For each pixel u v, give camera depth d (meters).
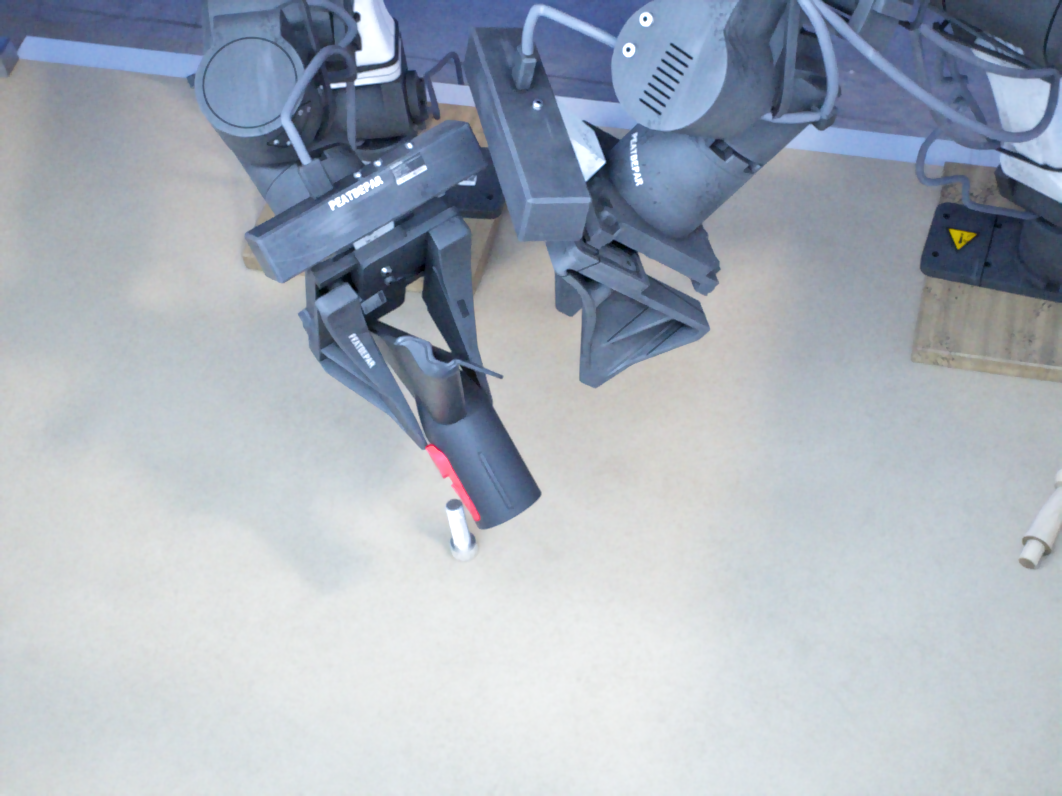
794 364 1.357
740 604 1.240
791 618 1.229
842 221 1.437
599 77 2.768
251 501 1.330
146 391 1.401
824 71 0.832
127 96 1.604
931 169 1.461
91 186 1.541
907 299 1.384
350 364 0.997
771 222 1.443
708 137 0.809
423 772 1.188
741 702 1.196
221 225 1.499
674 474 1.308
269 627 1.265
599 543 1.280
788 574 1.250
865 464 1.298
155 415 1.386
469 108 1.527
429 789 1.180
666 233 0.869
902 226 1.428
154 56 1.636
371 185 0.894
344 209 0.892
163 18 2.947
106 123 1.585
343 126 1.362
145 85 1.610
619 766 1.177
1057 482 1.256
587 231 0.843
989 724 1.170
